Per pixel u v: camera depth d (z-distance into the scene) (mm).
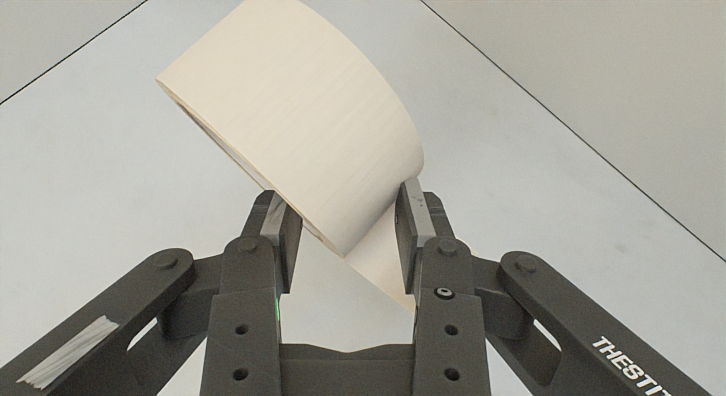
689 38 242
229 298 75
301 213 107
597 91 326
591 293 345
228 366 62
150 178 393
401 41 420
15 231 385
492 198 371
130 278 86
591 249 355
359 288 356
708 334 333
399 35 422
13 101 423
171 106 413
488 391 59
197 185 388
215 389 59
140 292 82
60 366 66
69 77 428
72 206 389
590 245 356
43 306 365
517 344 96
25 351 69
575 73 331
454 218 368
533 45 347
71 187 394
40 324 361
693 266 347
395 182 127
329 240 116
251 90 102
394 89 405
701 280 344
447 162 382
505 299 92
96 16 424
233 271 89
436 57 413
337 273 360
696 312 337
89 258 374
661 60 265
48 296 367
